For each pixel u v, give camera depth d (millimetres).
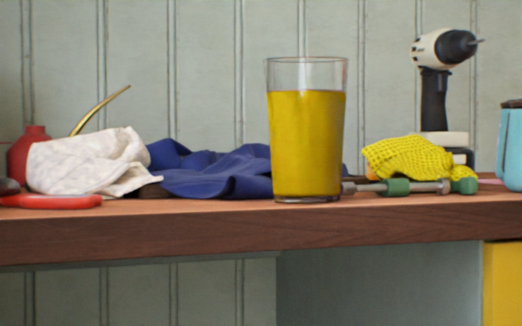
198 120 1581
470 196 1151
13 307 1481
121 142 1188
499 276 1116
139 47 1539
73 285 1513
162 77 1555
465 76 1772
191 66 1573
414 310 1247
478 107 1785
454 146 1491
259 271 1632
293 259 1547
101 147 1176
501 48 1799
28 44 1476
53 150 1146
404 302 1267
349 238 1029
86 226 922
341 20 1672
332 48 1668
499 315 1118
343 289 1408
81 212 949
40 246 906
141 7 1538
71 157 1138
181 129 1570
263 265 1634
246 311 1625
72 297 1514
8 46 1464
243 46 1608
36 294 1492
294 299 1547
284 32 1633
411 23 1725
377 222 1041
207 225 968
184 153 1357
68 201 973
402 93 1723
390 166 1205
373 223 1039
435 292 1206
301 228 1007
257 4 1612
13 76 1468
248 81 1611
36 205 981
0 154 1465
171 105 1564
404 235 1054
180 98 1568
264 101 1623
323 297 1462
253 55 1613
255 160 1285
